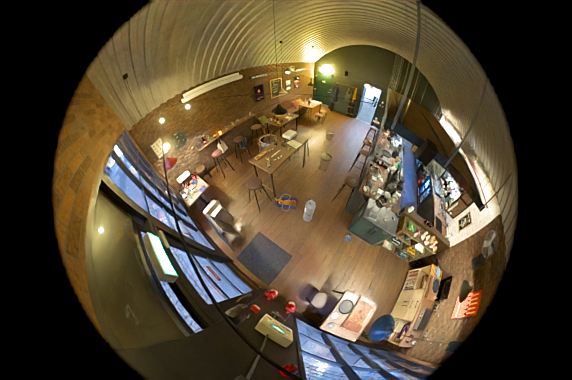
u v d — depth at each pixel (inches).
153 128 72.71
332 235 109.91
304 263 98.02
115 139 24.83
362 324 45.51
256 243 108.03
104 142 14.66
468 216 36.72
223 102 120.80
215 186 143.43
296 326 44.23
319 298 68.42
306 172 150.37
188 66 54.90
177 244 40.87
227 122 141.34
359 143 183.55
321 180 143.58
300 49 119.93
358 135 196.90
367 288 80.53
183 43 29.43
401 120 50.04
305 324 54.72
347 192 134.05
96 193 8.36
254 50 85.10
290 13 36.83
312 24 56.97
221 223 94.38
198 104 98.79
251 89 138.01
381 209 82.85
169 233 38.84
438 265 53.68
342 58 153.42
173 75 52.24
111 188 15.36
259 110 170.84
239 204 129.74
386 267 87.80
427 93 95.49
